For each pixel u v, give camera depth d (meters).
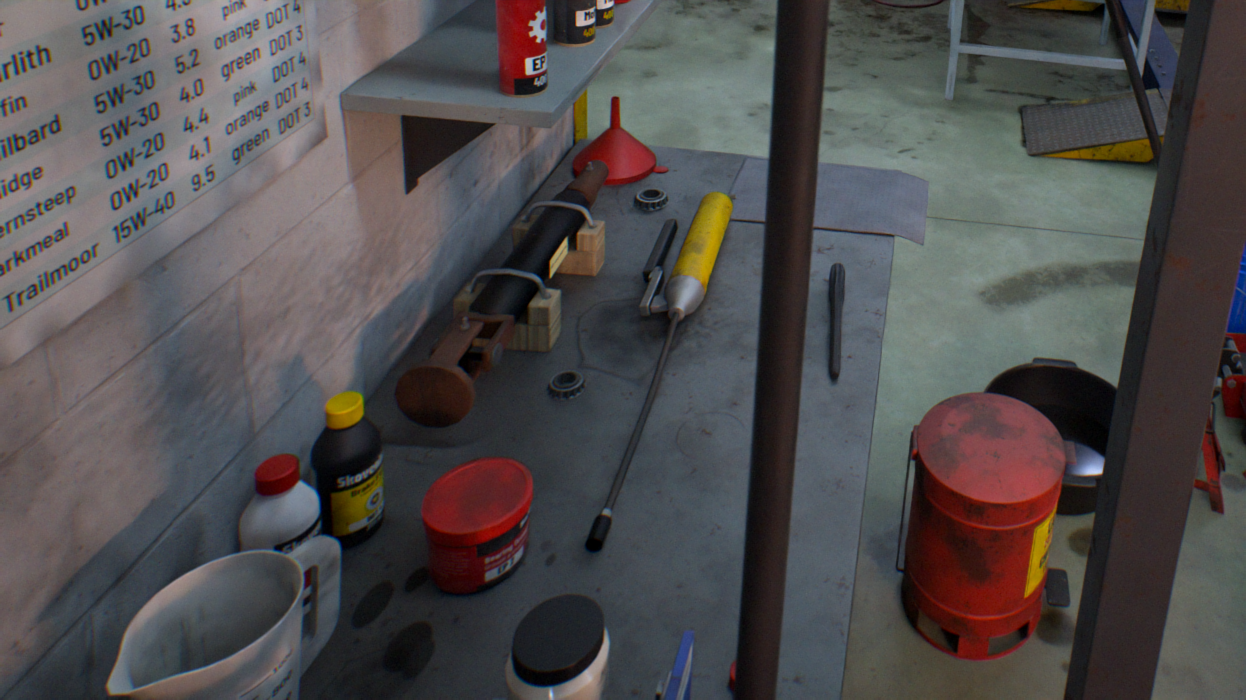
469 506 1.136
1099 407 2.797
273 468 1.062
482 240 1.710
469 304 1.472
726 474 1.319
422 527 1.212
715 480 1.309
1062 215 3.865
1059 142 4.350
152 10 0.945
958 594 2.101
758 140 4.170
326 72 1.222
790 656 1.104
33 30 0.835
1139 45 4.652
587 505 1.257
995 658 2.156
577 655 0.890
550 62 1.394
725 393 1.454
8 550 0.898
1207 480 2.594
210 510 1.129
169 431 1.050
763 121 4.336
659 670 1.078
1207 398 0.689
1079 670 0.788
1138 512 0.720
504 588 1.148
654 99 4.426
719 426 1.395
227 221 1.086
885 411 2.782
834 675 1.090
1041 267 3.517
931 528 2.101
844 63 5.028
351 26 1.262
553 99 1.291
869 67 5.014
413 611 1.118
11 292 0.848
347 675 1.054
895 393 2.851
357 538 1.180
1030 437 2.159
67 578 0.961
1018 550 2.075
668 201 1.913
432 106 1.256
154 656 0.942
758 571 0.526
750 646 0.541
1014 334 3.154
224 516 1.153
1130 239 3.757
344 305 1.321
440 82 1.304
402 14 1.375
